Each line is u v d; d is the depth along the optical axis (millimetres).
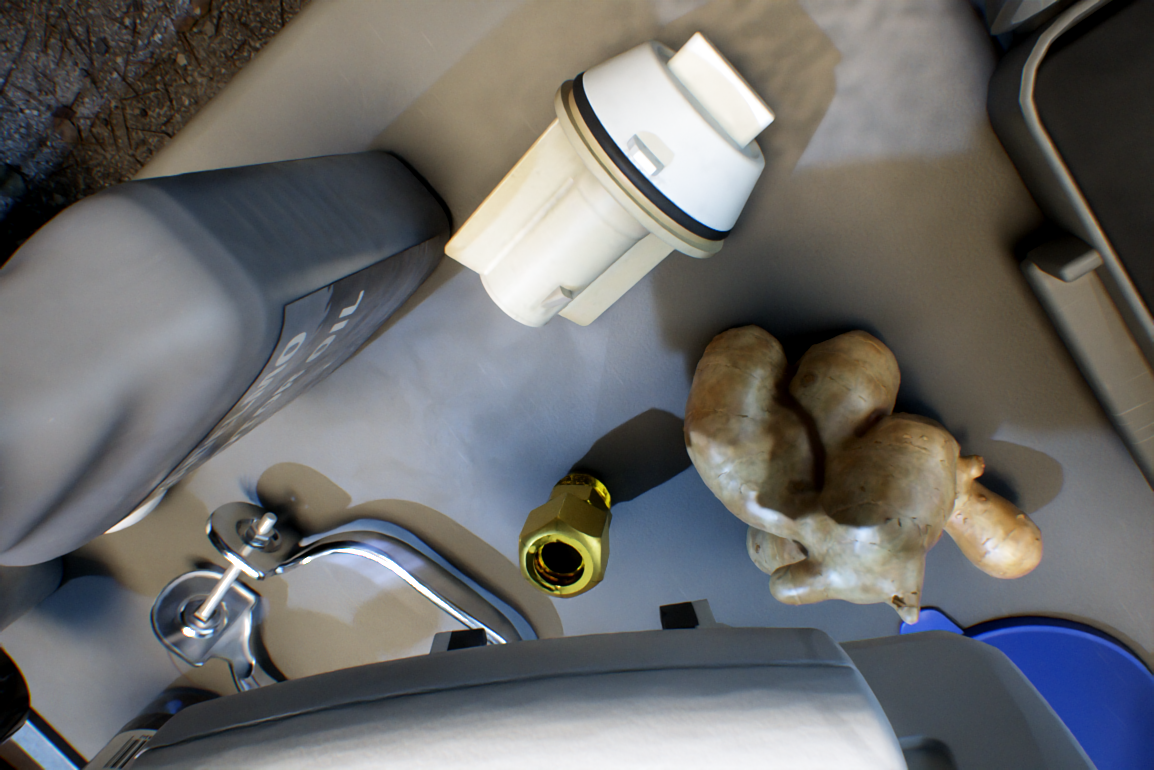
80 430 163
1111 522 324
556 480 356
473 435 355
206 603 378
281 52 311
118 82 1096
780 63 285
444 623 392
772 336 303
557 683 63
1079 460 317
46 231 170
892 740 59
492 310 334
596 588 372
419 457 363
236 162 329
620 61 241
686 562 360
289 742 61
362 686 66
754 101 244
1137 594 333
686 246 247
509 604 383
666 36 288
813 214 301
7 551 192
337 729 61
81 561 415
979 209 292
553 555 315
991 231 294
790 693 61
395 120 313
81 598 424
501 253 282
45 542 198
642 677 63
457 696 63
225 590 375
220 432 225
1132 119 248
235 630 390
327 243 223
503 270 282
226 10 1041
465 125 310
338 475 373
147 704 443
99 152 1135
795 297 313
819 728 59
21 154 1154
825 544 266
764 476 282
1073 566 333
